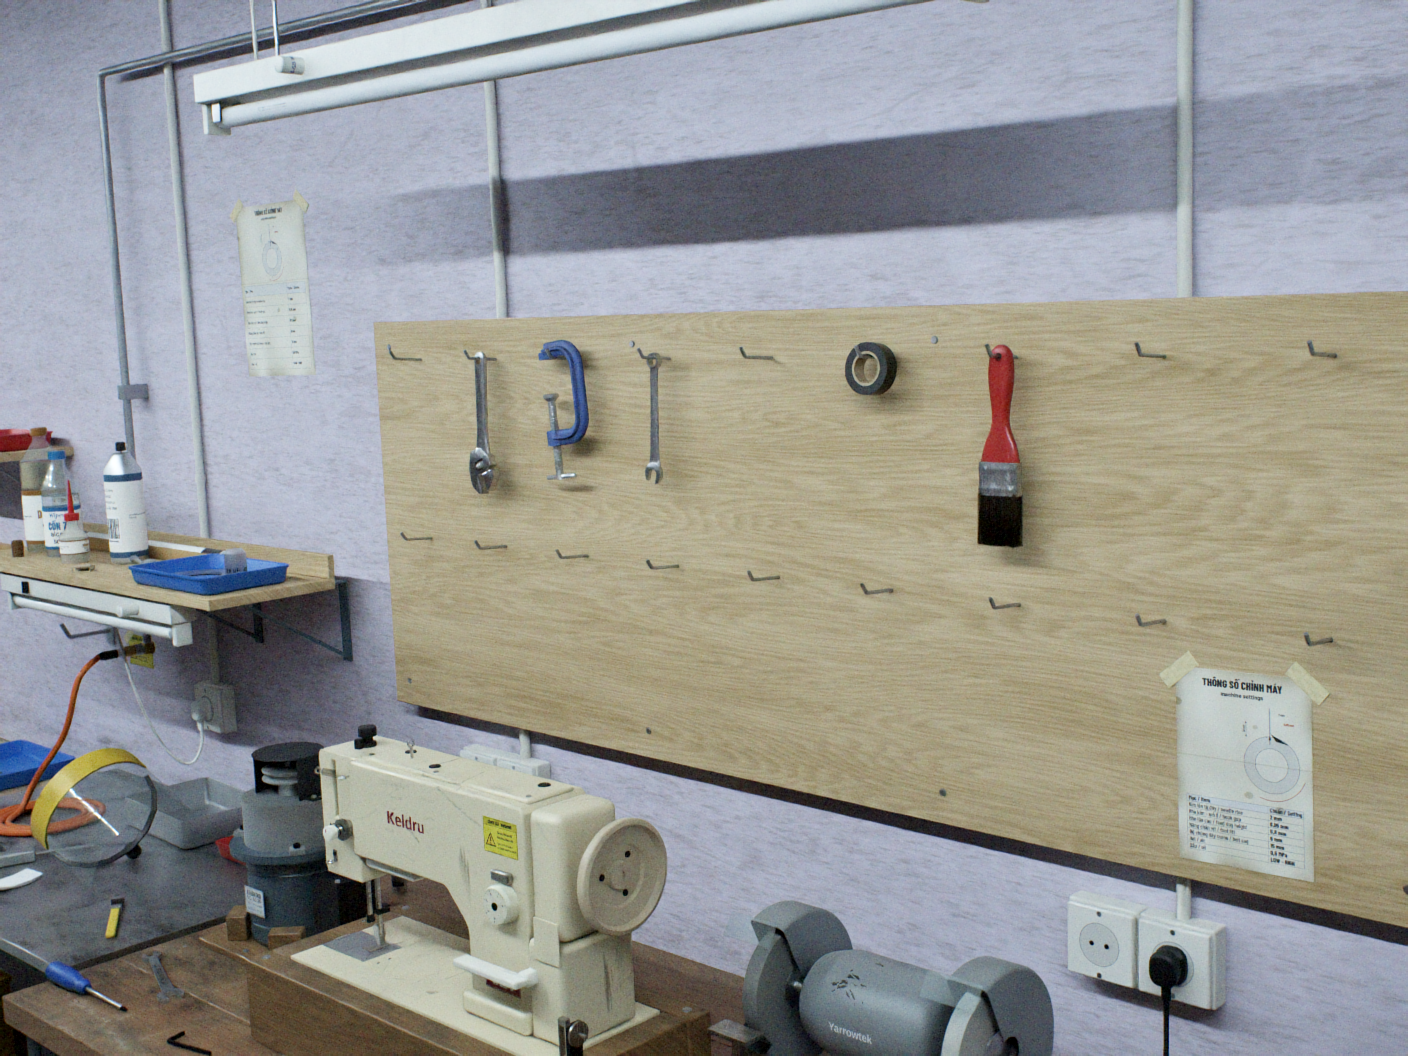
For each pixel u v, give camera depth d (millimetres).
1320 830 1696
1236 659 1735
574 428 2327
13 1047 3867
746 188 2158
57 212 3433
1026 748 1927
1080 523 1842
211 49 2889
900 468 2001
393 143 2647
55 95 3377
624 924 1860
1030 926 1998
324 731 2993
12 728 3894
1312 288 1669
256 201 2931
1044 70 1843
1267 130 1680
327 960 2165
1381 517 1614
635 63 2265
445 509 2614
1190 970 1817
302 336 2884
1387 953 1701
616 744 2409
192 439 3179
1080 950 1911
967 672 1971
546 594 2474
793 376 2097
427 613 2680
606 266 2353
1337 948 1737
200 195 3053
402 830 2046
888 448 2009
